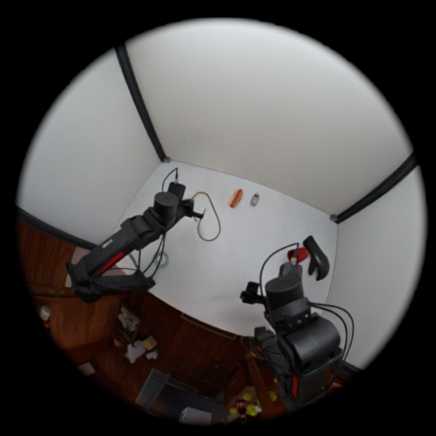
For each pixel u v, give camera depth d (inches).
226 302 20.37
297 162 19.47
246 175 28.91
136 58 6.25
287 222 25.79
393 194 8.18
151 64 8.30
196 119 19.28
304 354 2.82
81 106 6.44
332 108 8.17
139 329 41.09
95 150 14.20
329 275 20.75
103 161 17.07
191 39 4.57
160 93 14.55
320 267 19.15
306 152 16.74
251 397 14.61
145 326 42.73
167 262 22.43
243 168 27.26
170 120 20.73
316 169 18.40
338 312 13.69
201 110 17.15
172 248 24.35
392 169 7.07
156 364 33.55
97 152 14.82
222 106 15.46
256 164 24.63
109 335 33.86
